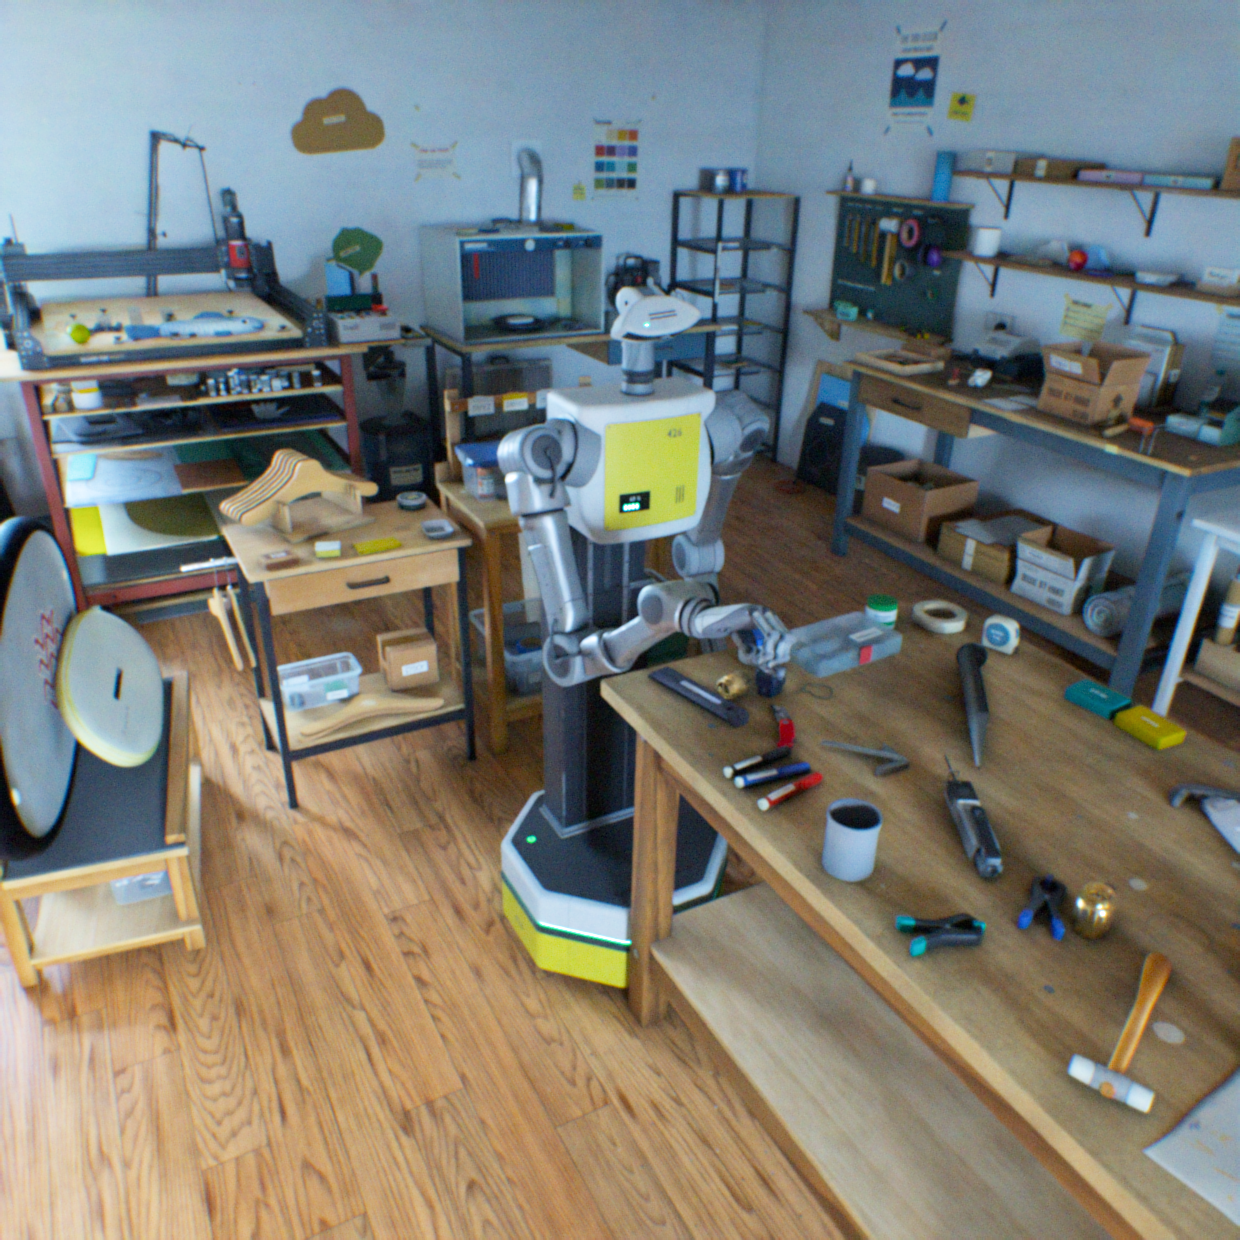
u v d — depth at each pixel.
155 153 4.252
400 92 4.828
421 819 3.021
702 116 5.579
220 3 4.359
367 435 5.100
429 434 5.595
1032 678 2.069
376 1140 2.082
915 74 4.691
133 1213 1.936
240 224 4.265
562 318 5.448
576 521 2.053
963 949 1.392
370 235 5.026
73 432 3.722
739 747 1.824
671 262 5.816
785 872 1.561
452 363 5.491
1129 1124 1.154
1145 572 3.442
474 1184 2.001
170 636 4.022
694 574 2.411
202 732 3.415
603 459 1.954
